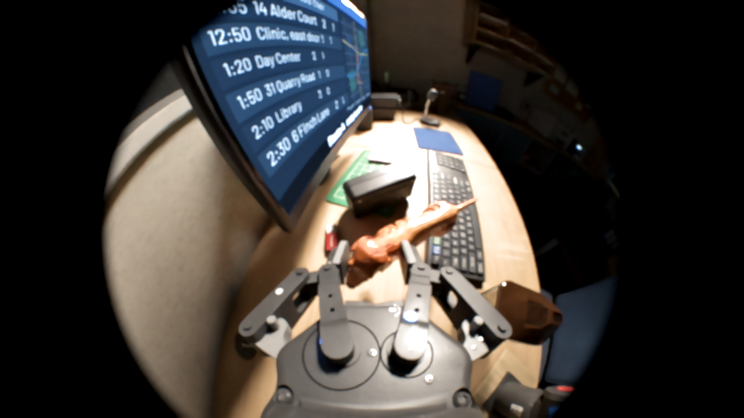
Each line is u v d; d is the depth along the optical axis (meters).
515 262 0.248
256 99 0.074
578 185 0.644
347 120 0.260
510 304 0.106
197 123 0.116
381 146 0.506
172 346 0.086
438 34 0.512
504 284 0.121
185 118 0.093
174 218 0.122
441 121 0.666
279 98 0.095
